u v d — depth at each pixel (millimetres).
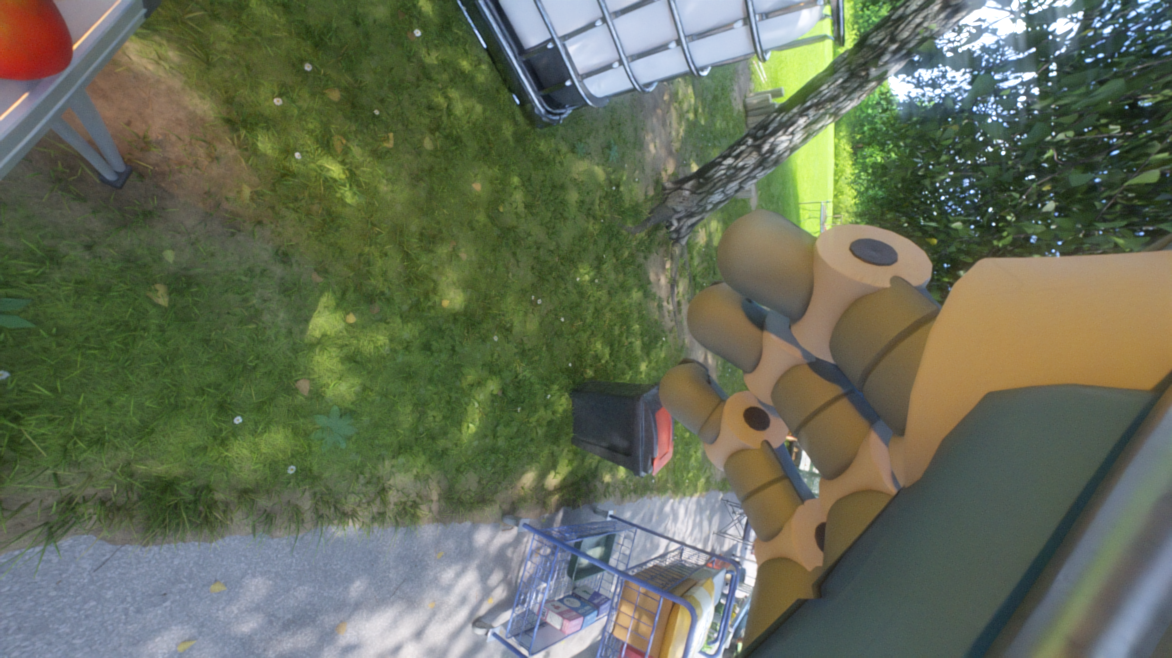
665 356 2973
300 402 946
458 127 1272
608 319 2214
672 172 2817
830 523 83
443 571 1373
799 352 102
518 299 1600
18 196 524
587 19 1110
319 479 994
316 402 980
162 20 627
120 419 639
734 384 5120
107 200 599
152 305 673
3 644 556
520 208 1560
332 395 1016
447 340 1326
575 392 1928
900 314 63
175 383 716
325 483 1008
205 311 756
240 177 783
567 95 1384
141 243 648
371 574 1131
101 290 605
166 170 667
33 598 567
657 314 2780
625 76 1240
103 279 606
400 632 1222
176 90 659
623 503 2597
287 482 924
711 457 140
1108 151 965
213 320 771
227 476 806
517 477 1683
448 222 1284
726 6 934
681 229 2750
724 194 2385
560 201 1768
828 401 93
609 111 2043
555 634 1579
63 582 588
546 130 1642
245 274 818
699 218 2646
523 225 1584
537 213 1647
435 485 1325
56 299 561
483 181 1389
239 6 719
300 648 942
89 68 237
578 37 1171
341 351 1029
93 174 581
